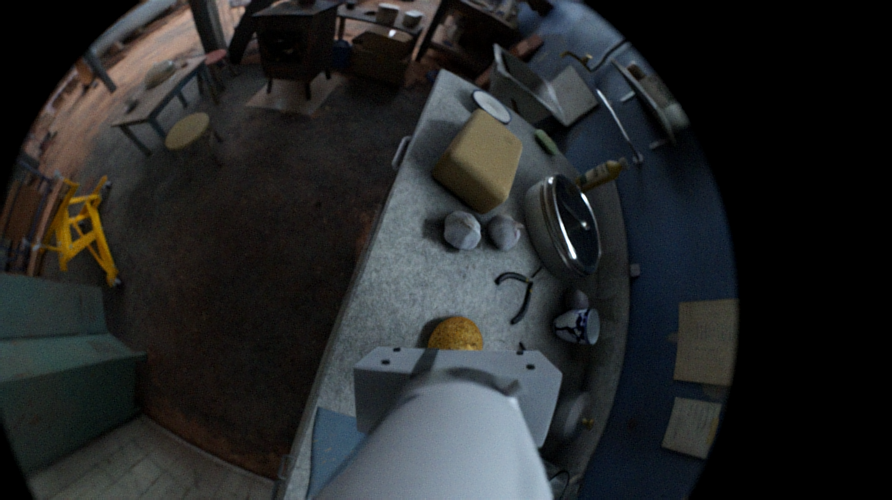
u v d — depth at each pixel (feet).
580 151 1.359
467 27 3.662
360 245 3.734
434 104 0.953
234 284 3.392
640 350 0.699
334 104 3.748
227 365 3.329
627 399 0.697
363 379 0.482
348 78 3.831
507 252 0.970
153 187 3.077
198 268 3.284
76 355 1.407
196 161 2.918
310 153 3.642
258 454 3.336
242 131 3.424
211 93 2.869
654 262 0.638
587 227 0.831
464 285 0.920
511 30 1.880
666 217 0.470
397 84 3.913
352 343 0.839
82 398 1.334
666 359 0.466
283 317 3.509
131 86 2.512
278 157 3.545
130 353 2.580
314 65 2.772
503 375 0.366
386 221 0.874
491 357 0.460
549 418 0.326
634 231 0.819
